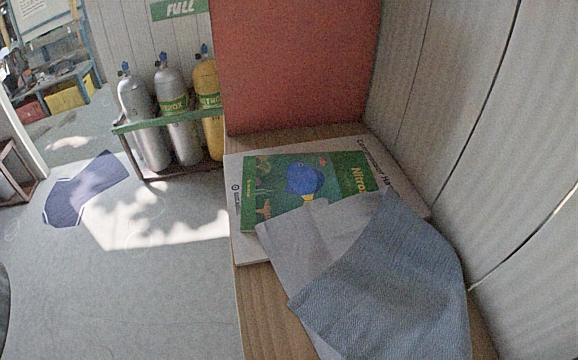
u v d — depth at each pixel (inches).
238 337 37.93
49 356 29.04
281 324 10.28
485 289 9.81
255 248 12.66
